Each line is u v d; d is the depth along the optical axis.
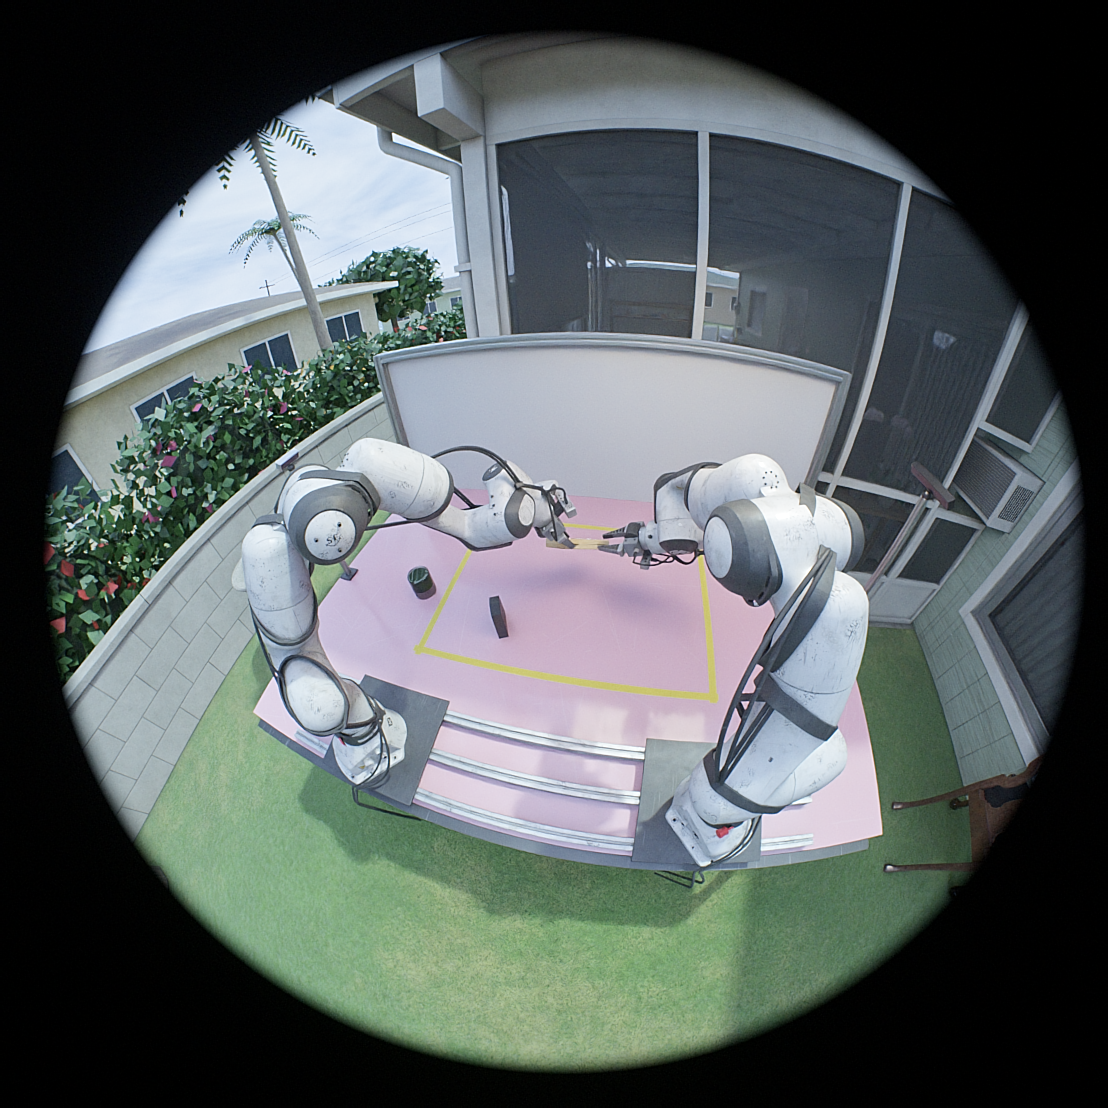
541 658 0.935
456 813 0.597
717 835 0.448
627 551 0.885
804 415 1.037
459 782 0.676
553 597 1.099
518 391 1.234
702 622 0.995
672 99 0.426
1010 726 0.630
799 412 1.036
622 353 1.063
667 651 0.930
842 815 0.503
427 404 1.332
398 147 0.607
